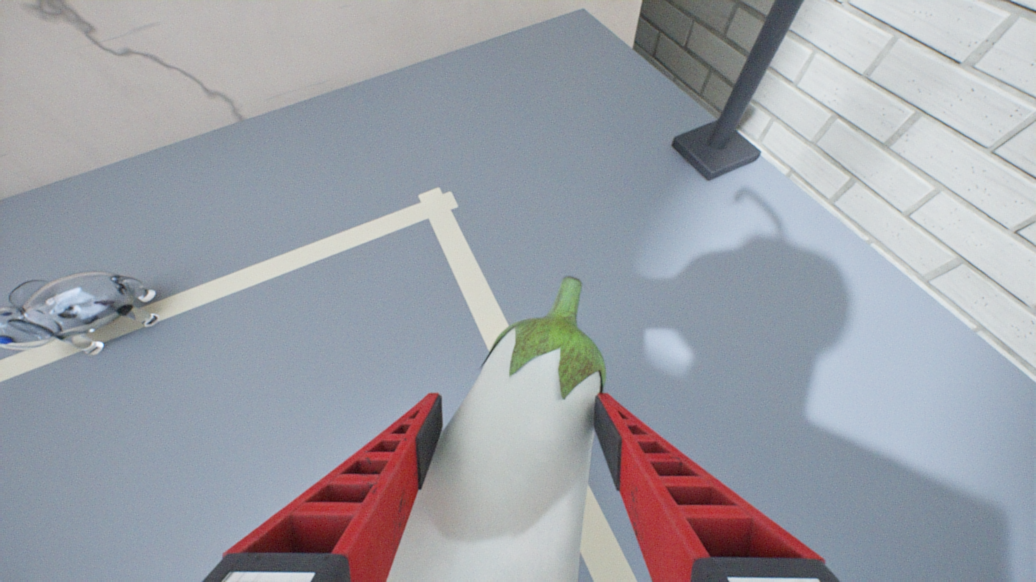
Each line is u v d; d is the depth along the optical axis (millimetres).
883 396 255
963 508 222
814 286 298
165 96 474
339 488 84
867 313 284
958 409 248
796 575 59
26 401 303
